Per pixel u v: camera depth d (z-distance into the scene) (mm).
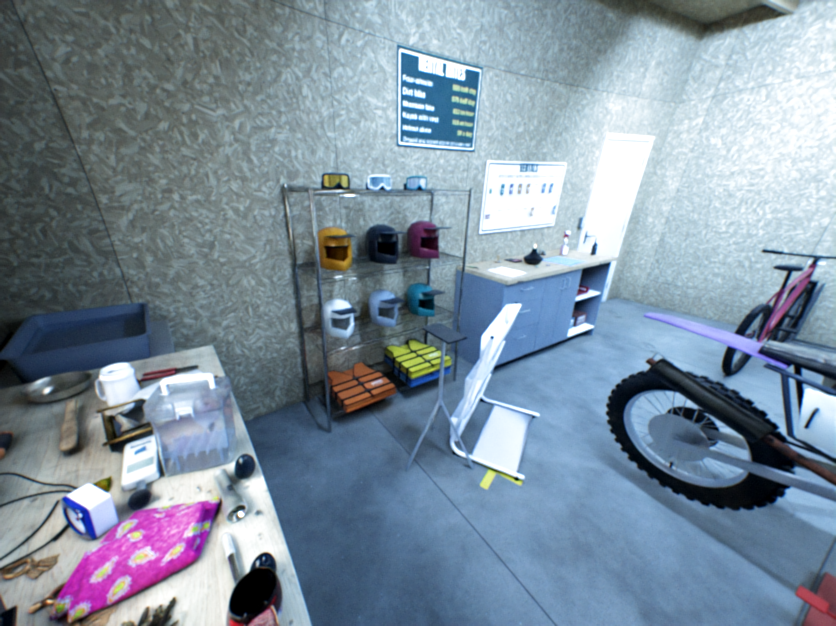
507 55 2886
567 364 3432
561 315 3527
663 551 1800
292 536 1776
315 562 1668
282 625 676
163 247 1969
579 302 4136
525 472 2164
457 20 2554
